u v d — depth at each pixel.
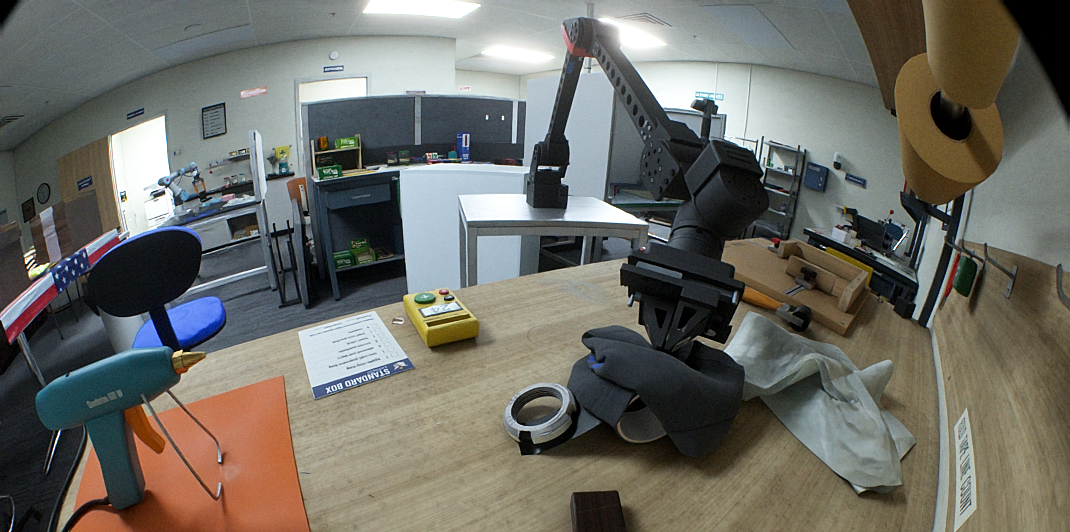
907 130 0.120
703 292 0.273
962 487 0.128
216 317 1.158
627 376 0.254
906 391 0.339
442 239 2.082
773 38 2.204
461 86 6.886
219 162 3.417
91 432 0.136
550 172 0.918
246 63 2.929
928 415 0.289
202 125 3.030
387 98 2.332
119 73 1.603
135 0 0.689
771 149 3.654
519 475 0.259
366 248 2.671
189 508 0.193
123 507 0.165
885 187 2.486
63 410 0.115
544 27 3.611
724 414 0.267
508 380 0.355
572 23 0.496
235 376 0.335
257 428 0.275
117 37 0.960
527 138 2.511
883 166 2.408
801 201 3.564
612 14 2.852
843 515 0.202
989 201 0.211
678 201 2.644
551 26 3.547
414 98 2.443
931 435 0.257
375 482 0.245
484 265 2.082
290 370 0.351
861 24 0.216
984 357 0.170
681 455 0.275
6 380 1.130
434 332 0.386
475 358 0.385
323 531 0.205
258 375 0.340
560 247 3.466
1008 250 0.141
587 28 0.472
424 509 0.230
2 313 0.377
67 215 0.835
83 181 2.112
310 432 0.281
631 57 4.611
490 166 2.066
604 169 2.029
